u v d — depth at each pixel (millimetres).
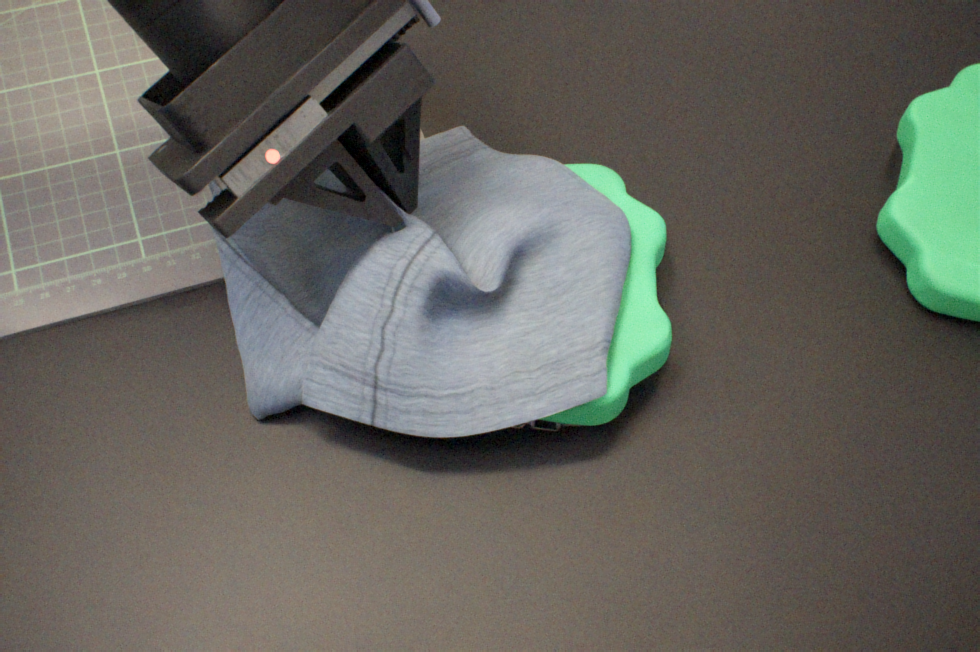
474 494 423
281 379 423
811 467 433
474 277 421
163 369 448
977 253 460
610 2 568
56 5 551
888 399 450
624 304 433
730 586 407
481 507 420
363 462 429
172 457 428
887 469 433
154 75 529
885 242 479
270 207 482
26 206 486
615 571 408
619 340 423
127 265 471
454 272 405
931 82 543
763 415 444
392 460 429
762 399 448
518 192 456
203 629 393
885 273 483
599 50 550
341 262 438
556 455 432
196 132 363
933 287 456
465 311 427
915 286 465
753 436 439
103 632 392
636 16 563
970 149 482
